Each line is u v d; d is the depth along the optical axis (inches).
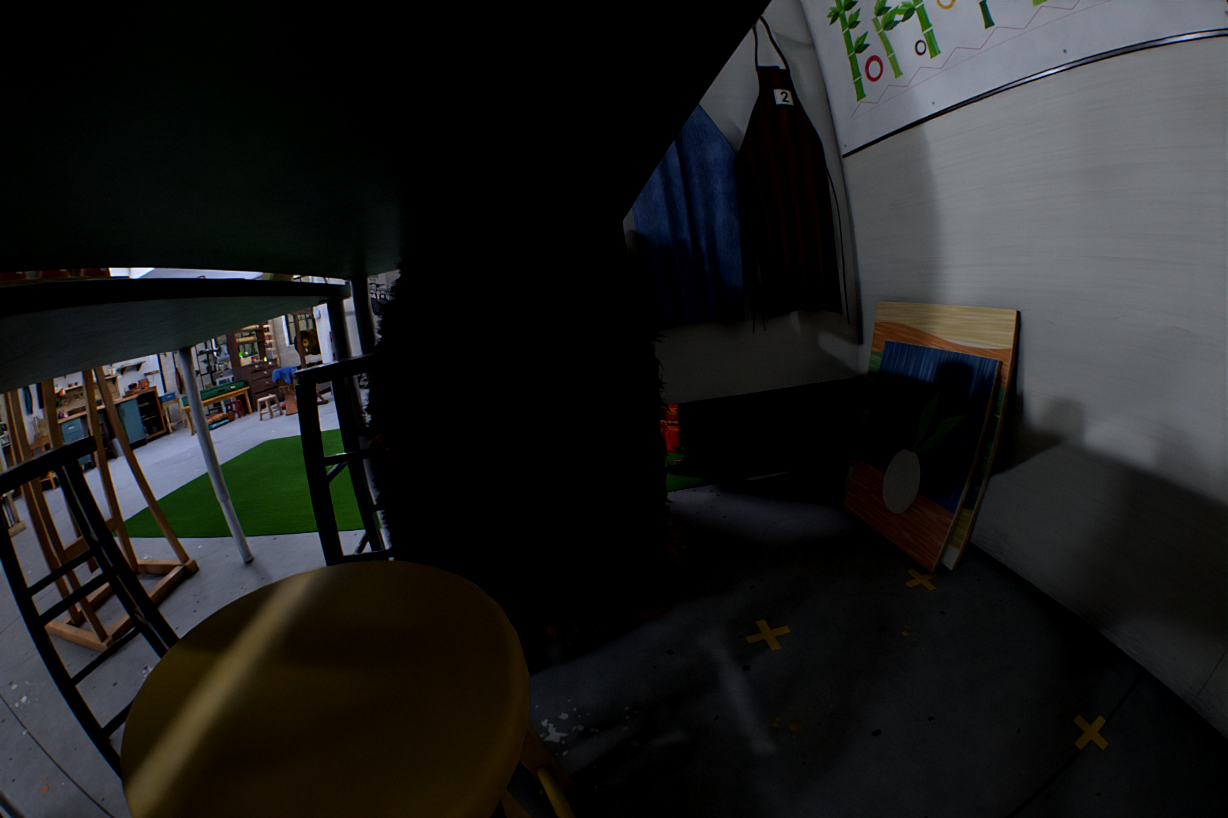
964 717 16.35
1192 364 9.21
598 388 24.36
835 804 14.48
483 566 24.76
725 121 41.88
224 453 113.19
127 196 6.96
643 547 27.10
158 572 38.20
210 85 5.19
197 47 3.78
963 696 17.84
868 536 38.57
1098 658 13.84
